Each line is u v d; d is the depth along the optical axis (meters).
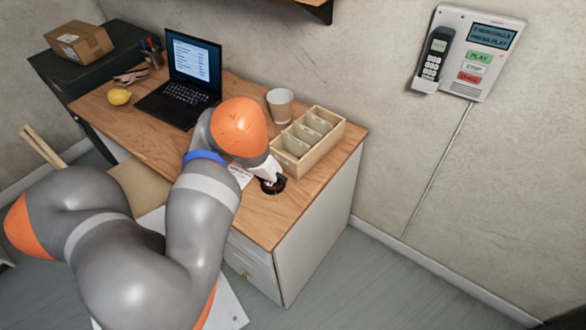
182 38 1.268
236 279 1.557
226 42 1.357
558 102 0.726
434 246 1.383
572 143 0.764
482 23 0.693
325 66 1.096
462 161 0.998
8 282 1.628
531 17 0.656
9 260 1.661
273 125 1.195
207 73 1.277
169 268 0.470
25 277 1.640
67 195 0.676
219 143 0.676
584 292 1.036
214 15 1.289
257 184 1.013
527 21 0.659
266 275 1.140
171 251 0.558
